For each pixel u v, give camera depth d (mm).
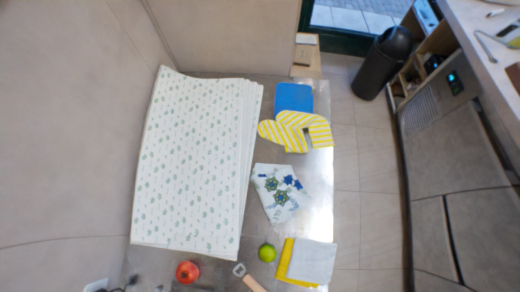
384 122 1667
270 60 754
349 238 1328
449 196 920
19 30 271
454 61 942
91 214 443
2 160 264
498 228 693
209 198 622
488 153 746
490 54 796
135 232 558
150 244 566
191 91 769
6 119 264
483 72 776
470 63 853
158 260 562
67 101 356
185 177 649
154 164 641
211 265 557
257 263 556
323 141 689
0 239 272
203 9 561
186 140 699
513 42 796
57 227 348
